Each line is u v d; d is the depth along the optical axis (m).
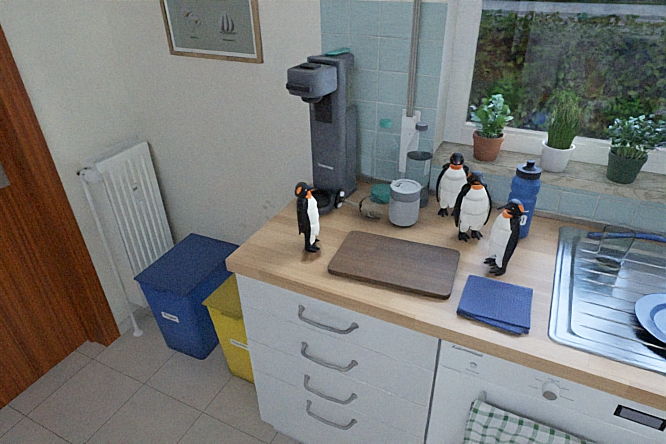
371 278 1.128
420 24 1.287
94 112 1.850
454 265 1.166
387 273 1.143
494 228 1.122
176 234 2.315
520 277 1.144
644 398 0.863
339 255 1.213
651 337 0.970
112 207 1.884
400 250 1.227
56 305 2.005
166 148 2.025
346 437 1.454
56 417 1.851
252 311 1.341
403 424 1.284
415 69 1.327
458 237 1.295
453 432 1.204
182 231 2.279
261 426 1.797
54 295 1.986
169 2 1.616
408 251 1.222
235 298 1.789
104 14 1.795
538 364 0.936
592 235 1.279
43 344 1.990
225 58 1.619
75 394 1.944
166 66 1.787
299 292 1.163
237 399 1.906
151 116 1.966
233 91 1.701
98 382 1.995
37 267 1.886
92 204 1.836
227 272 2.073
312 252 1.252
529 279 1.136
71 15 1.678
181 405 1.887
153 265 1.987
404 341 1.115
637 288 1.105
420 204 1.439
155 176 2.053
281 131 1.693
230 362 1.954
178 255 2.045
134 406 1.887
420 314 1.038
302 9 1.421
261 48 1.546
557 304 1.052
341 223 1.380
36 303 1.917
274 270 1.189
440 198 1.500
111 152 1.874
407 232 1.330
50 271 1.943
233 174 1.918
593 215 1.334
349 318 1.164
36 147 1.657
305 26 1.444
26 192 1.747
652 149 1.198
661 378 0.876
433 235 1.314
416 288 1.092
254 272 1.205
